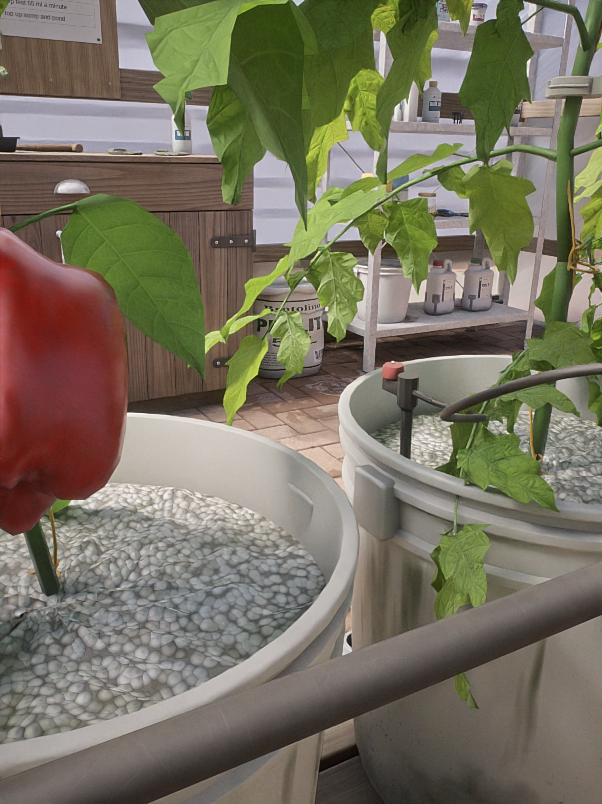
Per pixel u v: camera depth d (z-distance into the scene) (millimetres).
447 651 204
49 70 2562
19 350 224
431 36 547
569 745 431
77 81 2616
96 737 217
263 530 432
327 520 381
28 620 337
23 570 379
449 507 399
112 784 160
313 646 284
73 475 235
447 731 459
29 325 231
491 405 446
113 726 221
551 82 434
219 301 2493
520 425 602
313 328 2947
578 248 453
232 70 254
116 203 334
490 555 398
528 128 3113
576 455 542
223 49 185
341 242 3380
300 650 264
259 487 446
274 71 232
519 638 217
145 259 362
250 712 178
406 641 204
